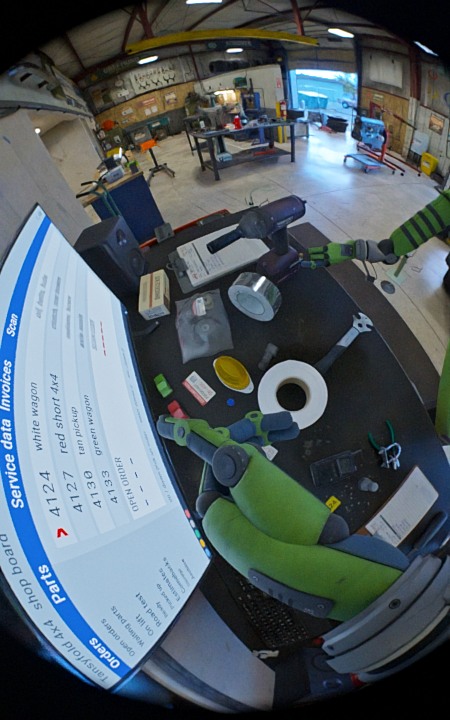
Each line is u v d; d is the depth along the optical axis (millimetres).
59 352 256
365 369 514
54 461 164
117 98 3628
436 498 323
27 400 165
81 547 123
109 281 649
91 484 198
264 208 432
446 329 1503
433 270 1780
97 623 57
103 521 177
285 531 64
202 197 2858
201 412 541
